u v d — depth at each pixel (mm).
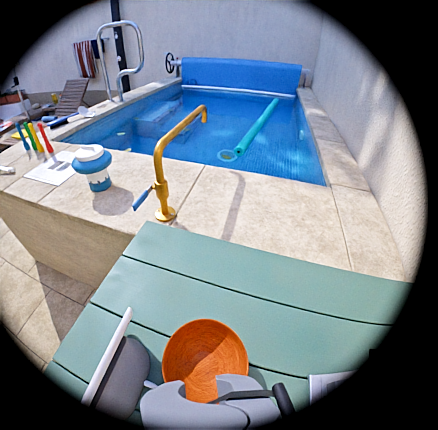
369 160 866
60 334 1070
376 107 837
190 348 300
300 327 331
